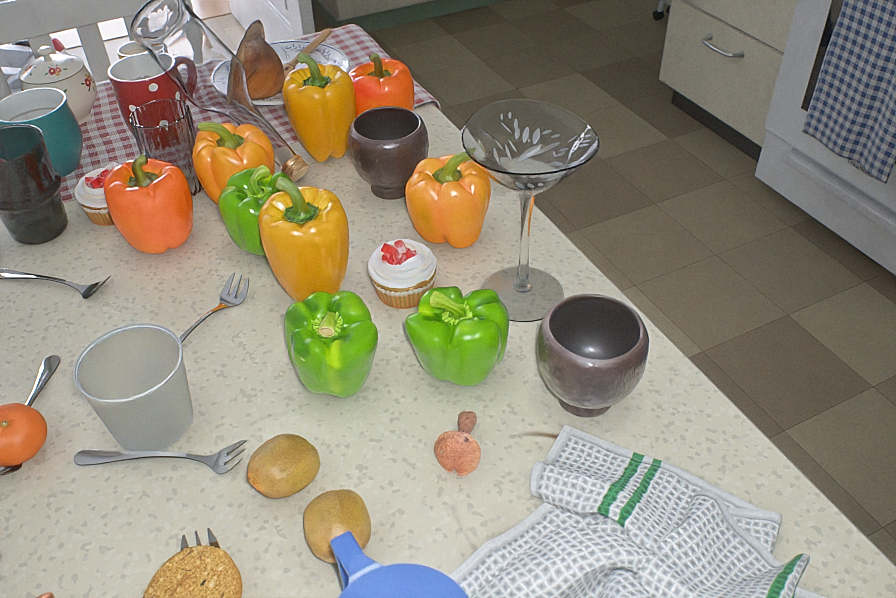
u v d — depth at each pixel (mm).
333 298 685
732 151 2369
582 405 638
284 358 733
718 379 1704
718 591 513
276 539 594
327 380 662
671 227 2102
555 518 598
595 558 526
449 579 458
